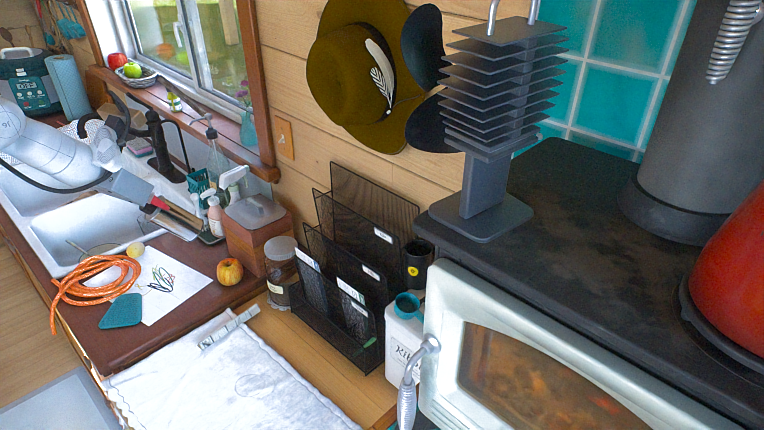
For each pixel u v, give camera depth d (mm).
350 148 1185
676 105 455
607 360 417
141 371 1207
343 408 1127
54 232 1718
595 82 674
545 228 503
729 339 363
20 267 2708
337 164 1223
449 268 514
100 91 2357
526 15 743
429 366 600
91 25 2136
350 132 1145
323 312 1339
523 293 438
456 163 961
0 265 2900
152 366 1218
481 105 410
